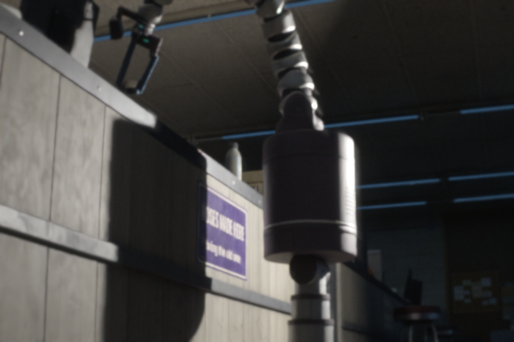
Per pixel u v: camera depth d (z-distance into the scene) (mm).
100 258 1637
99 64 5916
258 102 6766
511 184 9673
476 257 11079
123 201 1787
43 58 1494
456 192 10107
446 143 7950
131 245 1808
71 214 1557
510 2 4863
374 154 8355
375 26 5271
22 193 1392
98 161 1685
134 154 1862
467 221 11252
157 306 1917
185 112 7026
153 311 1892
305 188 2135
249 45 5598
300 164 2155
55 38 2058
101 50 5651
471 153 8305
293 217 2125
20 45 1423
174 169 2091
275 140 2218
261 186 3080
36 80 1464
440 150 8199
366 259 5054
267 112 7024
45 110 1489
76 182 1586
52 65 1526
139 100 6711
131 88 6244
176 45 5586
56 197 1506
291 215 2129
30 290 1390
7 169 1351
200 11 4984
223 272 2393
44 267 1443
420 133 7619
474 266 11058
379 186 9390
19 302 1352
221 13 4966
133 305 1791
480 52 5667
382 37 5445
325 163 2158
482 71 6029
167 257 2001
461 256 11161
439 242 11327
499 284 10867
